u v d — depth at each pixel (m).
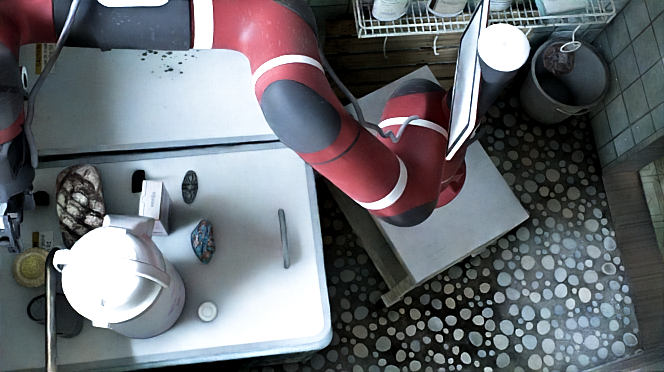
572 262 2.103
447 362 1.984
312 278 1.387
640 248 2.130
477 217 1.634
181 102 1.477
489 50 1.074
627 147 2.041
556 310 2.054
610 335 2.045
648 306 2.076
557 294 2.069
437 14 1.715
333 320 1.991
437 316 2.022
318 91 0.953
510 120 2.230
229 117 1.476
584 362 2.014
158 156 1.435
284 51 0.956
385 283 2.038
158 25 0.965
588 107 2.049
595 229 2.142
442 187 1.602
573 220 2.147
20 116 0.894
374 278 2.040
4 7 0.909
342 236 2.068
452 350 1.994
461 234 1.618
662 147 1.977
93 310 1.040
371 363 1.966
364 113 1.690
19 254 1.337
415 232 1.610
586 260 2.112
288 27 0.979
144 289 1.044
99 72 1.483
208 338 1.335
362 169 1.071
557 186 2.174
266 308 1.361
